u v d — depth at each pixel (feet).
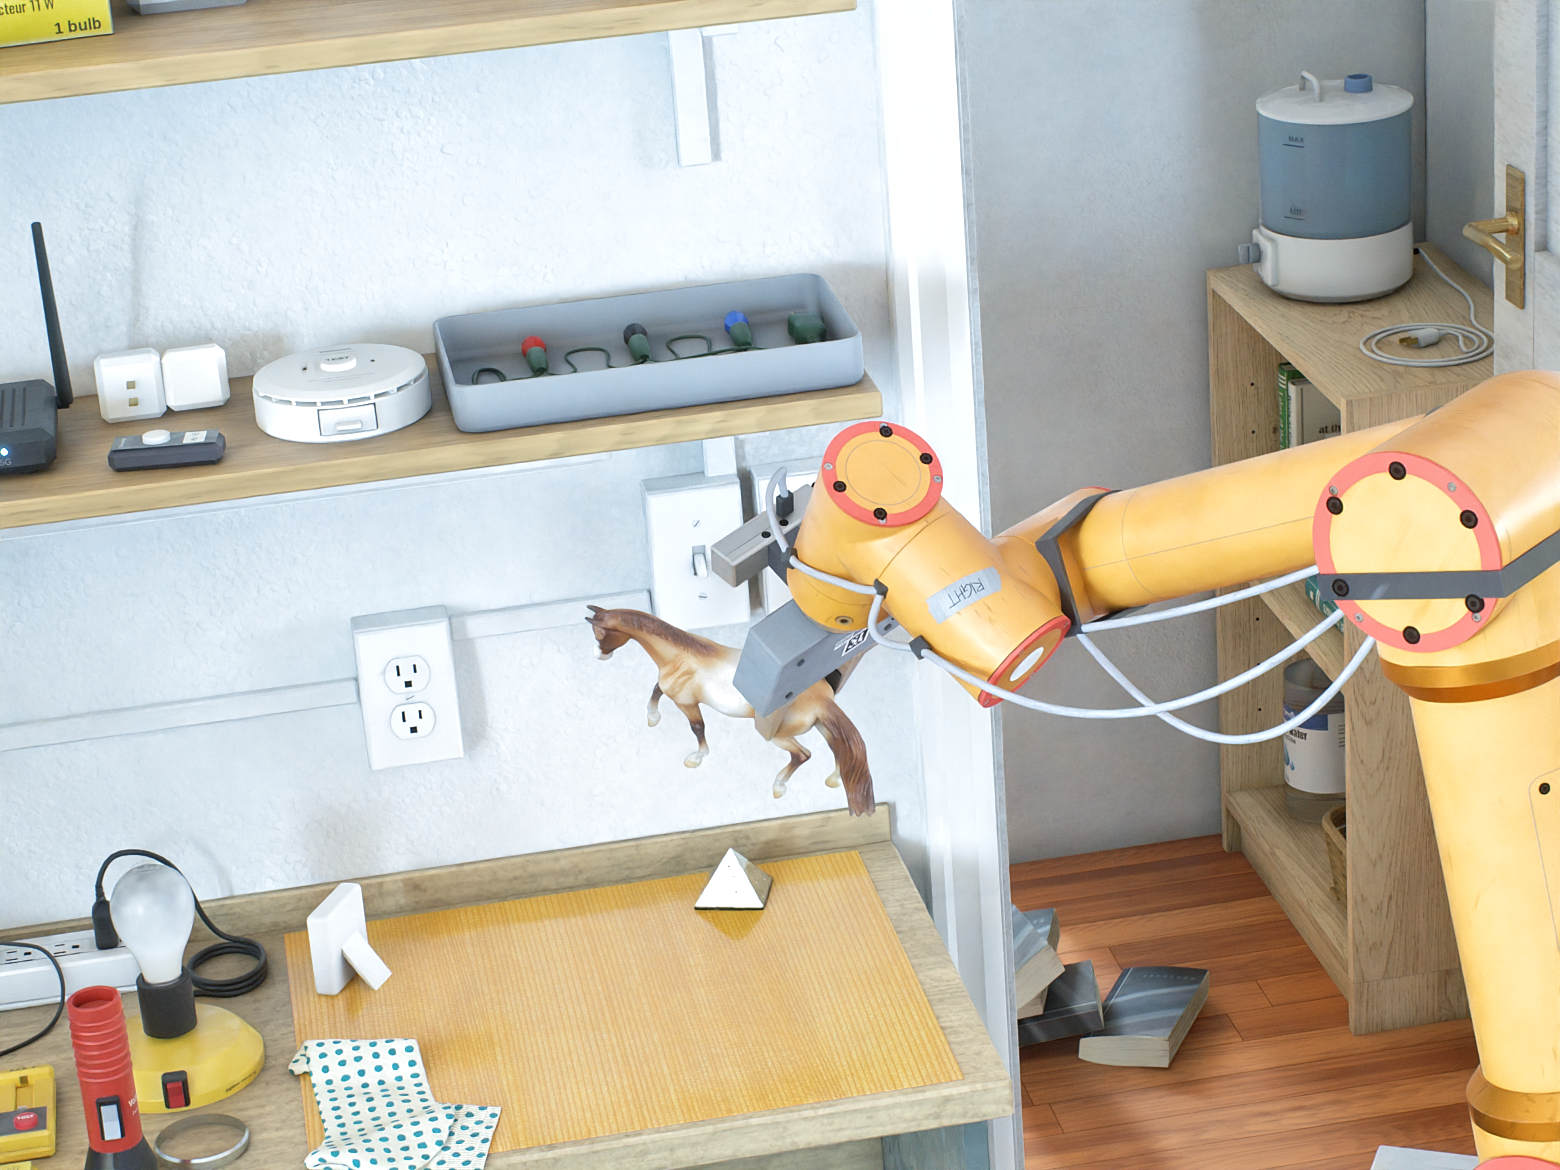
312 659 8.873
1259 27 14.258
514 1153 7.964
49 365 8.485
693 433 8.082
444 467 8.000
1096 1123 13.334
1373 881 13.579
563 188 8.566
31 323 8.441
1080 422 14.720
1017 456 14.721
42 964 8.755
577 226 8.606
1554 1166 6.627
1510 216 12.236
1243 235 14.561
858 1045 8.307
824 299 8.564
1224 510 7.281
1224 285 14.220
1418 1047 13.694
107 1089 7.704
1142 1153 13.114
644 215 8.628
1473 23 13.854
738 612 8.918
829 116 8.626
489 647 8.950
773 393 8.145
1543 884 6.535
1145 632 15.117
